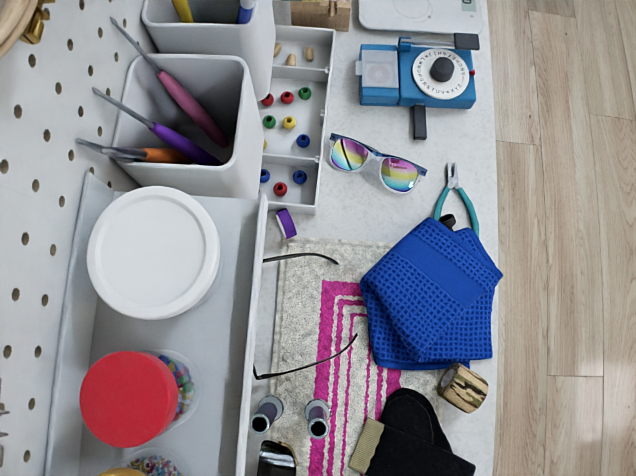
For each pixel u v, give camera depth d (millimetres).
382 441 594
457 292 609
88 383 206
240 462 244
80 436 259
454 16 719
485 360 630
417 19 717
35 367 217
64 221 239
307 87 690
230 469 257
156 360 215
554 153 1495
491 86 713
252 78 367
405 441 589
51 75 212
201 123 359
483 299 631
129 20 292
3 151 183
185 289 227
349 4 675
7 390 195
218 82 329
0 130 180
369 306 620
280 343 632
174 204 236
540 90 1543
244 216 287
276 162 675
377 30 733
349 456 602
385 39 730
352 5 743
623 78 1558
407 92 673
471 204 664
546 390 1344
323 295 645
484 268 625
